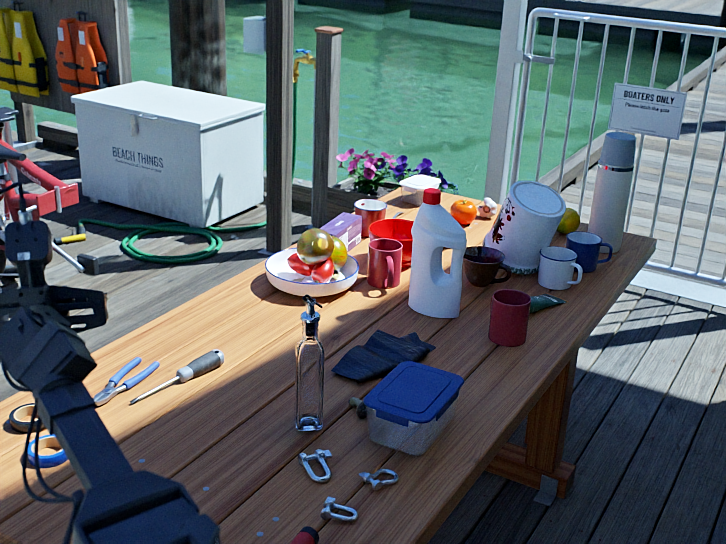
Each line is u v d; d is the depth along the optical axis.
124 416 1.584
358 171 4.250
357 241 2.367
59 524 1.319
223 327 1.910
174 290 3.834
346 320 1.966
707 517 2.601
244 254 4.229
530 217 2.120
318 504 1.387
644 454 2.876
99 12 4.906
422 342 1.883
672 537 2.513
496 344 1.896
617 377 3.321
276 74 3.895
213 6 5.114
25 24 5.150
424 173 4.109
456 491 1.441
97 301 1.072
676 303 3.952
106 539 0.754
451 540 2.459
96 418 0.871
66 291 1.062
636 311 3.850
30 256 1.013
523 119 4.072
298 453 1.512
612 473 2.774
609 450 2.887
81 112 4.590
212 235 4.390
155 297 3.763
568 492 2.677
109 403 1.621
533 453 2.649
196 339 1.862
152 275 3.963
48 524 1.318
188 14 5.087
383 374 1.754
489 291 2.140
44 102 5.359
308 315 1.493
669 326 3.731
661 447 2.916
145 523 0.775
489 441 1.564
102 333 3.453
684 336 3.653
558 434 2.585
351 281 2.067
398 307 2.037
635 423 3.040
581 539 2.487
